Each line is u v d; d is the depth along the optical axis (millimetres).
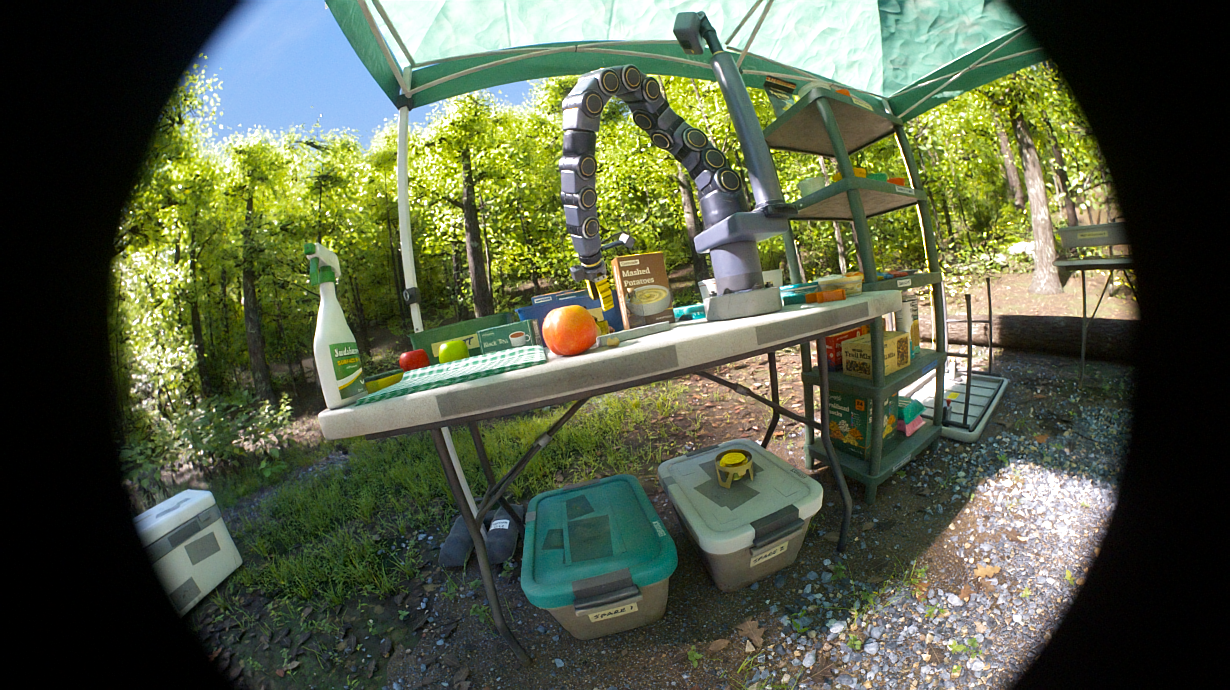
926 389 1395
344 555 851
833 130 669
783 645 461
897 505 735
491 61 944
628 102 504
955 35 547
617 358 422
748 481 798
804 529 661
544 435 705
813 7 821
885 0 655
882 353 741
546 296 875
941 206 6422
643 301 759
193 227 3671
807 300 611
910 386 1462
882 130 809
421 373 552
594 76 396
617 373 423
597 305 805
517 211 10261
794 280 1057
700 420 1998
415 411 373
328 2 275
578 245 568
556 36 954
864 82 1260
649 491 1297
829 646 405
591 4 831
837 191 737
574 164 458
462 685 425
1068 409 519
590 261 587
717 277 609
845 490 666
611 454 1722
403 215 909
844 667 339
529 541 695
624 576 539
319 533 989
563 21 888
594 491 921
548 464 1754
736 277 572
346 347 389
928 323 2209
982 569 338
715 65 466
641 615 597
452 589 742
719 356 452
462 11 707
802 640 451
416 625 603
